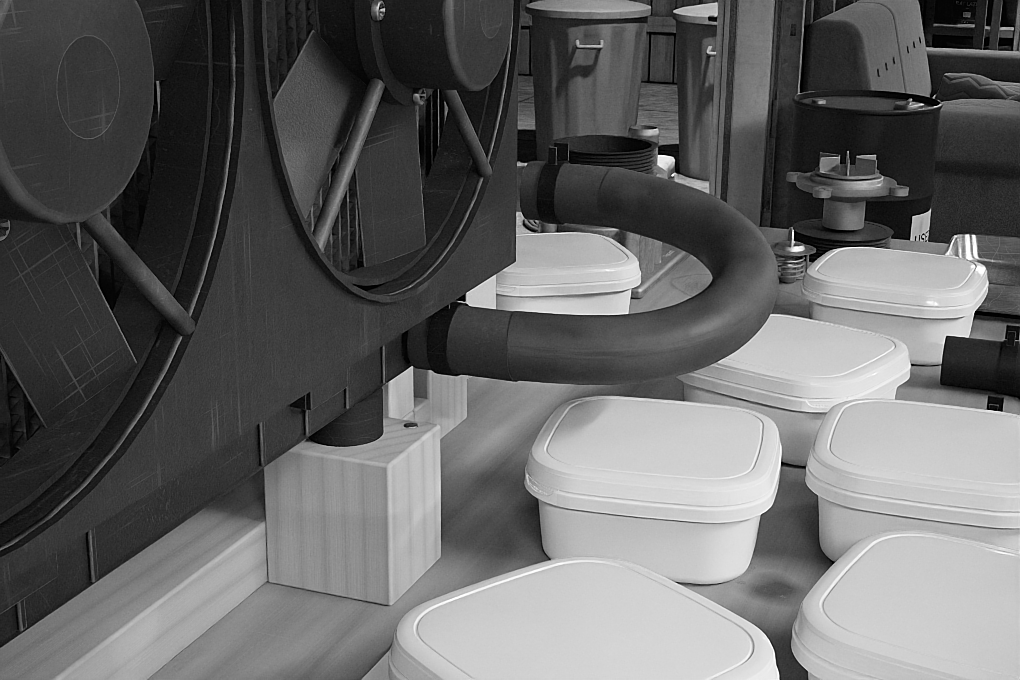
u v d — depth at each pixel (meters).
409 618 0.683
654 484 0.849
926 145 3.678
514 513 0.972
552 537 0.889
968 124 4.099
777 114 4.093
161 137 0.603
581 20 6.109
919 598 0.702
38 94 0.421
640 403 0.971
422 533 0.875
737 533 0.863
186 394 0.591
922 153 3.674
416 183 0.795
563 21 6.134
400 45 0.703
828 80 4.380
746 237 0.923
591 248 1.367
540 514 0.899
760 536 0.941
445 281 0.821
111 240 0.527
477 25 0.708
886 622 0.681
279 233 0.644
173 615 0.782
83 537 0.604
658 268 1.531
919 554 0.749
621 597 0.702
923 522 0.863
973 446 0.898
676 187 0.977
